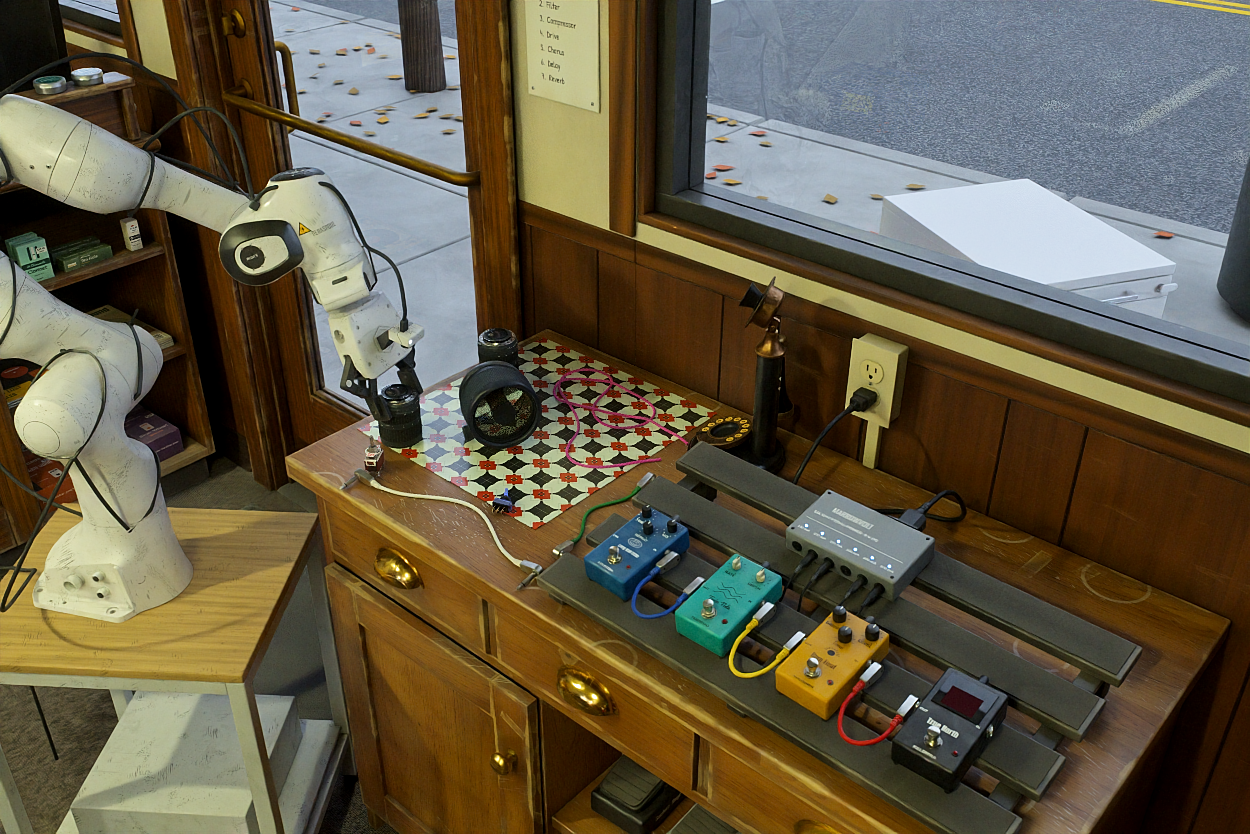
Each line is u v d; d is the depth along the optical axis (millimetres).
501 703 1611
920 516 1426
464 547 1554
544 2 1783
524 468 1707
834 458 1734
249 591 1777
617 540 1436
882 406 1620
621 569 1397
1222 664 1473
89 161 1515
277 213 1582
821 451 1750
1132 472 1451
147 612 1736
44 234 2786
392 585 1664
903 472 1687
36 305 1553
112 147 1537
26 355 1601
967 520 1606
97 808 1878
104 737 2337
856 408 1599
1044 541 1567
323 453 1742
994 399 1540
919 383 1608
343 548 1780
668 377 1932
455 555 1540
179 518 1931
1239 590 1419
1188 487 1411
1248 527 1381
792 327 1717
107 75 2527
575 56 1784
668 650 1344
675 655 1337
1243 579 1410
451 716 1744
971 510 1626
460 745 1761
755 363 1793
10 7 2462
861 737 1227
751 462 1686
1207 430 1368
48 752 2304
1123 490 1469
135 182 1573
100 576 1702
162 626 1710
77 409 1522
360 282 1591
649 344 1931
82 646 1675
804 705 1254
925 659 1311
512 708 1597
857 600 1373
